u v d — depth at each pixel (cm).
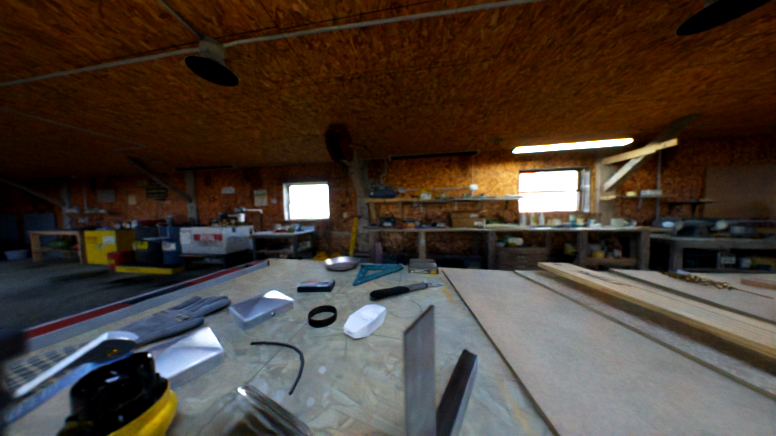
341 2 80.4
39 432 18.8
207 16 85.3
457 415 17.7
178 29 91.0
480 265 245.5
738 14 74.7
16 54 103.6
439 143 247.2
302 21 88.1
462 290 49.3
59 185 428.2
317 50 103.8
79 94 138.0
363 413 20.2
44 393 12.9
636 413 19.0
